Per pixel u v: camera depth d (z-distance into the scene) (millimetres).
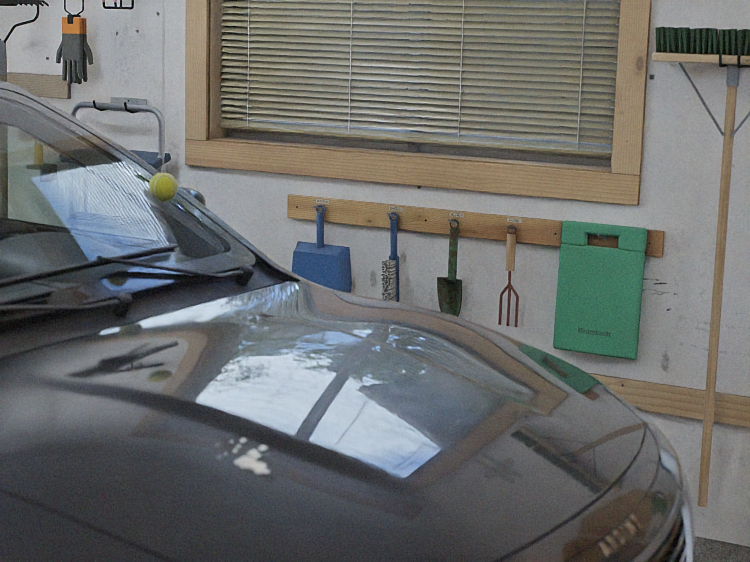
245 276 3515
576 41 4432
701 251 4286
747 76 4146
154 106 5177
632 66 4288
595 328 4416
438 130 4698
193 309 3183
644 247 4326
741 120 4173
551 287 4536
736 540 4365
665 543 2677
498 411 2805
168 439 2411
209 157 5072
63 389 2597
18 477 2222
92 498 2197
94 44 5267
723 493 4363
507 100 4564
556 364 3371
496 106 4586
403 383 2826
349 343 3021
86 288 3044
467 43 4613
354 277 4879
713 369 4234
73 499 2185
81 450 2331
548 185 4471
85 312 3005
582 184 4417
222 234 3695
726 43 4057
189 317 3126
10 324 2814
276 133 5070
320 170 4860
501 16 4540
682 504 2885
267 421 2516
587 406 3045
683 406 4364
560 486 2558
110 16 5213
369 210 4790
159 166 5079
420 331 3292
